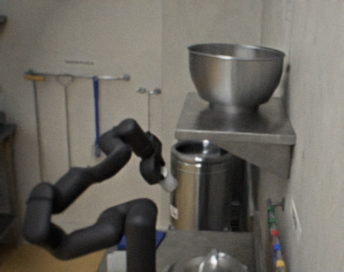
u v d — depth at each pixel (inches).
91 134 141.46
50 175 144.54
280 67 69.04
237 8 133.09
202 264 46.91
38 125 135.87
